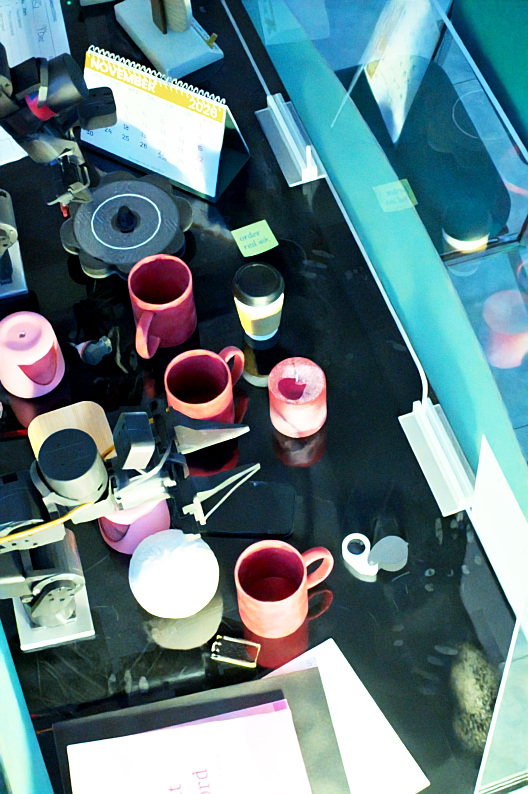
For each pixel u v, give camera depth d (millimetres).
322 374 2001
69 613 1900
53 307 2165
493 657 1879
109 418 2070
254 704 1851
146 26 2392
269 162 2282
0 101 1869
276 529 1969
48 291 2179
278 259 2192
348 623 1909
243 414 2066
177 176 2247
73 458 1643
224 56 2393
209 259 2196
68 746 1819
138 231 2172
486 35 2578
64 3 2467
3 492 1698
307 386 1995
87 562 1964
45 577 1799
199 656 1894
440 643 1891
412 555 1953
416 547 1958
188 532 1671
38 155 1981
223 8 2447
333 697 1859
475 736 1829
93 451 1645
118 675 1885
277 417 2024
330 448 2035
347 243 2202
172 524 1978
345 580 1939
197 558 1864
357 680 1869
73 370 2111
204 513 1722
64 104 1907
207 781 1792
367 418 2056
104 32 2430
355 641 1897
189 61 2355
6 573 1792
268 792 1783
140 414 1650
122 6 2416
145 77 2175
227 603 1929
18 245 2210
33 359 2020
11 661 1907
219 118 2151
